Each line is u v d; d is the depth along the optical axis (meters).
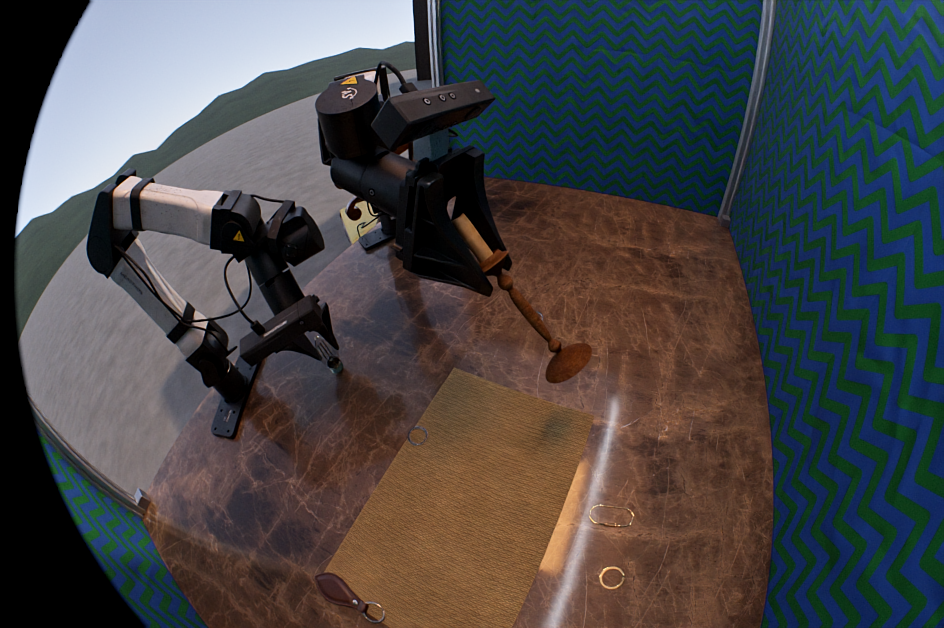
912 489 0.103
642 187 0.960
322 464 0.344
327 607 0.184
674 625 0.204
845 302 0.297
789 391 0.385
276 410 0.393
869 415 0.202
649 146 0.874
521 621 0.221
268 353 0.291
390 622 0.192
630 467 0.380
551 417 0.437
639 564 0.275
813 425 0.297
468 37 0.802
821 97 0.364
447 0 0.731
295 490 0.301
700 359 0.520
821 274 0.366
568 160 0.979
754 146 0.712
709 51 0.651
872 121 0.239
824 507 0.209
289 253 0.345
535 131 0.949
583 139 0.923
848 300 0.291
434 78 0.887
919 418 0.130
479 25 0.770
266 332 0.286
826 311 0.338
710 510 0.320
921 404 0.134
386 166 0.264
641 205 0.961
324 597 0.191
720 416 0.432
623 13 0.658
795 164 0.477
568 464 0.382
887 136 0.213
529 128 0.948
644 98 0.792
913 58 0.131
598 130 0.892
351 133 0.223
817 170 0.395
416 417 0.427
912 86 0.148
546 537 0.305
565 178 1.021
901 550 0.075
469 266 0.283
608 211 0.920
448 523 0.310
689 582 0.247
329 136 0.220
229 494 0.254
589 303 0.626
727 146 0.794
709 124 0.775
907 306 0.183
